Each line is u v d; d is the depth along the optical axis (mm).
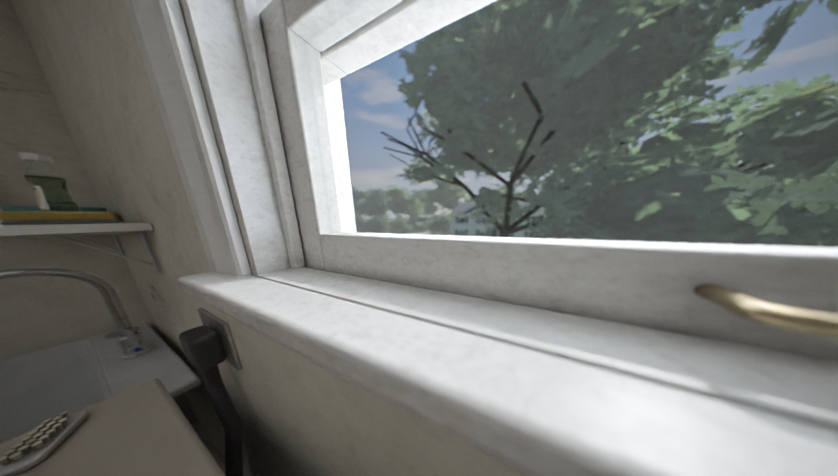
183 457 254
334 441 232
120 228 361
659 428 57
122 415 311
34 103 564
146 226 385
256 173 210
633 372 78
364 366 88
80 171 632
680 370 78
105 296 516
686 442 54
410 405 78
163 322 655
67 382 632
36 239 588
